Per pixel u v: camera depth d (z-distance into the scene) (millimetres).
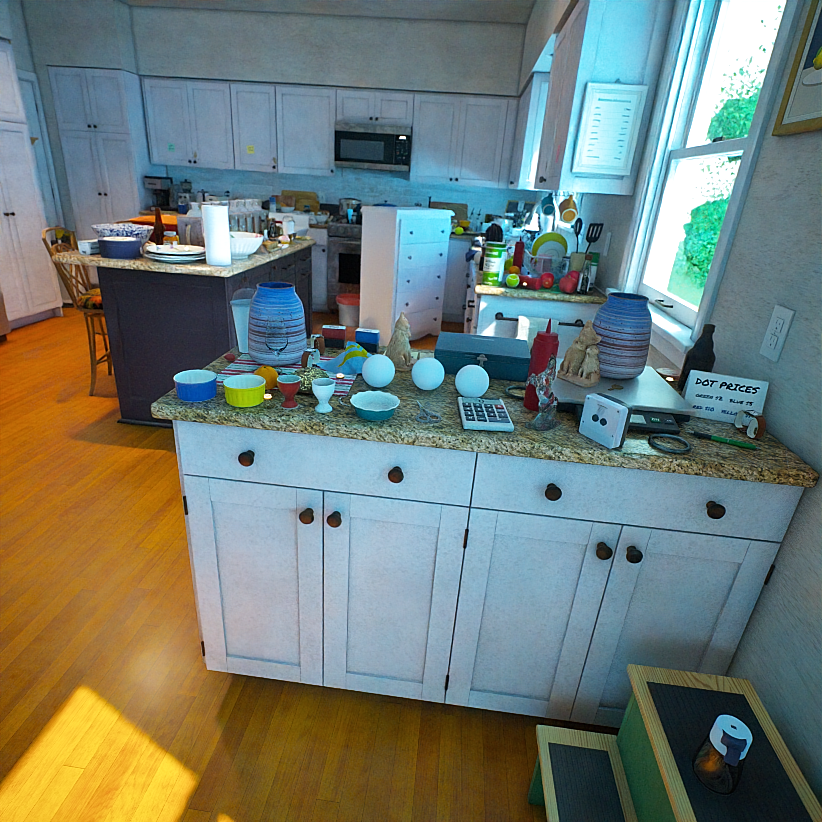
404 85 4968
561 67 2601
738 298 1356
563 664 1278
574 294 2525
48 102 5128
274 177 5731
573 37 2381
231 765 1296
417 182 5597
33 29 4893
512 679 1326
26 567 1875
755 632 1150
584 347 1243
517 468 1083
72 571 1872
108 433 2841
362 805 1232
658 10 2041
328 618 1302
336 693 1495
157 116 5331
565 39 2564
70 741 1324
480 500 1123
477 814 1230
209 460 1158
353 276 5945
